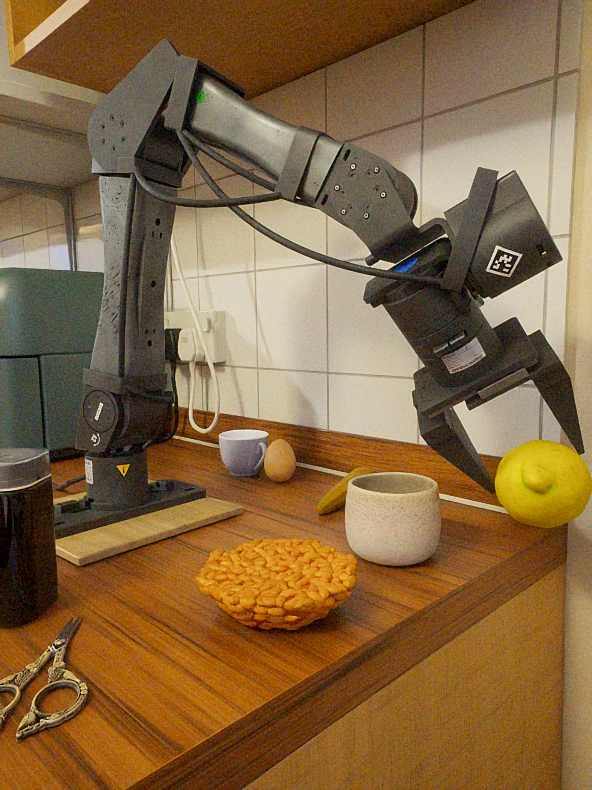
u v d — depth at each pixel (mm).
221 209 974
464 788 509
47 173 1210
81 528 593
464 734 504
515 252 427
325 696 376
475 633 506
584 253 593
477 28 643
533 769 607
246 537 598
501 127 634
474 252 437
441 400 494
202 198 1007
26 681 361
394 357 757
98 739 314
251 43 728
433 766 472
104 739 313
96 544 561
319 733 375
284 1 636
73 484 810
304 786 368
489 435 675
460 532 604
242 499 726
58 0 809
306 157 484
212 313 974
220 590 409
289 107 846
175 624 428
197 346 983
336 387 832
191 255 1044
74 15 662
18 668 379
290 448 796
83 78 826
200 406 1068
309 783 371
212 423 953
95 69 798
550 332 616
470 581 494
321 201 488
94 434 617
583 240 593
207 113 524
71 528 586
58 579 509
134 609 452
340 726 388
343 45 737
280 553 476
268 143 501
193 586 489
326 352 839
